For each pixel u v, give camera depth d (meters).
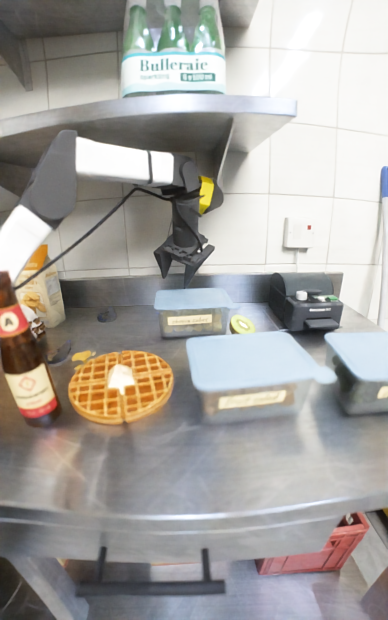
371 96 0.551
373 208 0.668
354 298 0.776
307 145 0.608
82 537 0.237
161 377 0.409
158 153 0.402
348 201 0.663
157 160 0.402
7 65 0.463
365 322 0.598
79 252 0.707
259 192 0.656
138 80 0.368
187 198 0.481
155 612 0.499
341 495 0.216
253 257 0.723
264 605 0.506
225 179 0.643
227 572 0.567
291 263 0.731
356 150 0.608
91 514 0.210
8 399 0.364
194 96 0.327
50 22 0.453
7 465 0.251
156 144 0.524
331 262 0.730
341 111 0.569
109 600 0.517
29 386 0.287
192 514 0.214
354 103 0.559
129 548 0.246
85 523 0.218
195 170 0.448
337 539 0.472
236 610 0.500
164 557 0.258
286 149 0.613
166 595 0.206
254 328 0.543
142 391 0.380
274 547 0.254
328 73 0.533
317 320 0.542
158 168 0.408
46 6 0.422
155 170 0.406
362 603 0.510
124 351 0.483
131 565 0.584
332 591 0.524
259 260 0.726
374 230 0.693
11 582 0.546
